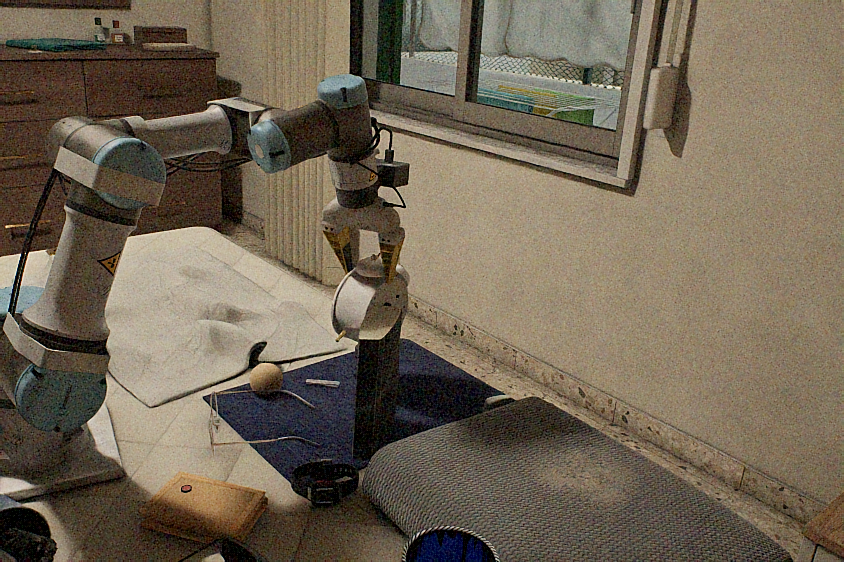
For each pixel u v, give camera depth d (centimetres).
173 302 141.2
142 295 147.3
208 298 136.5
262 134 88.9
